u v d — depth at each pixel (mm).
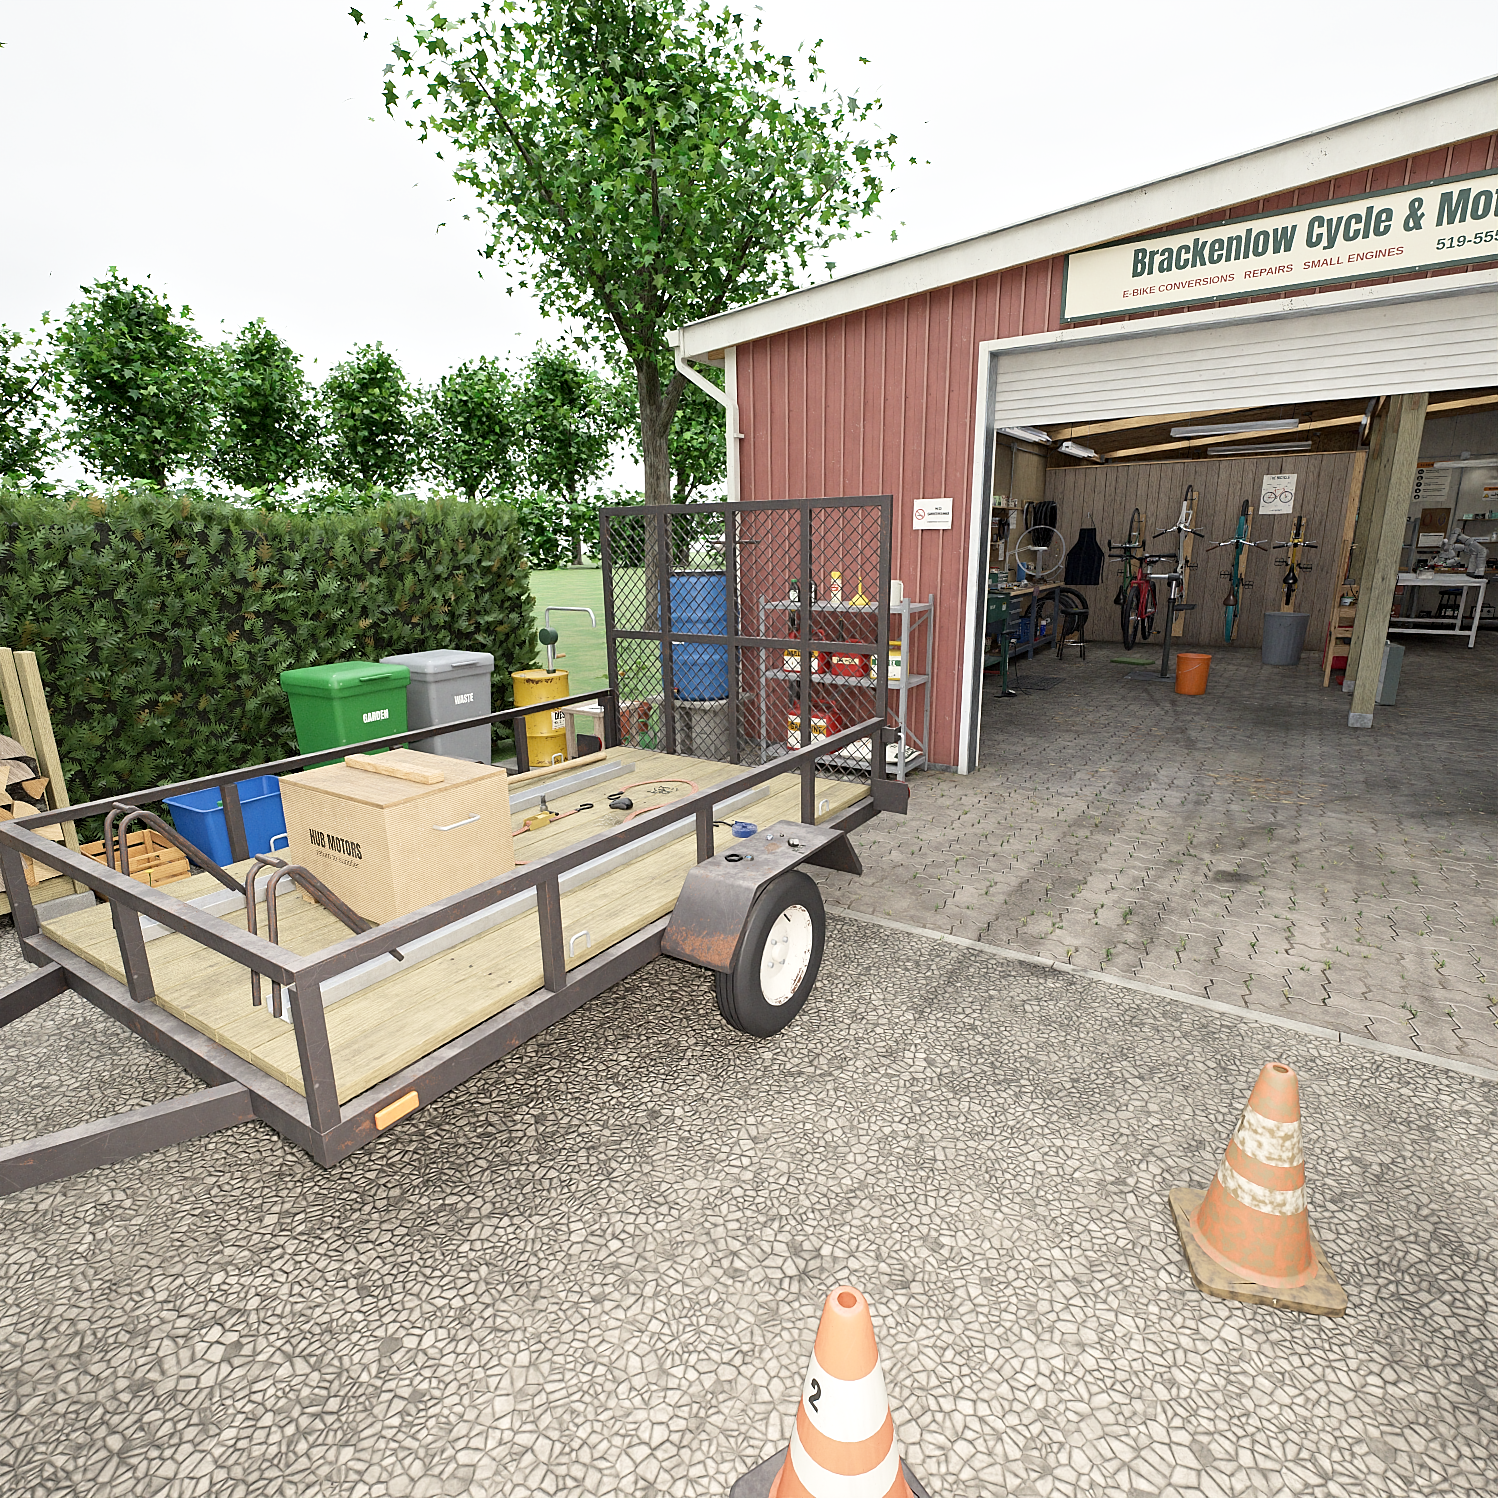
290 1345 1633
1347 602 8197
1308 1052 2503
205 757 4436
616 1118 2261
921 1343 1616
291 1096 1639
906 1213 1928
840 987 2906
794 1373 1560
